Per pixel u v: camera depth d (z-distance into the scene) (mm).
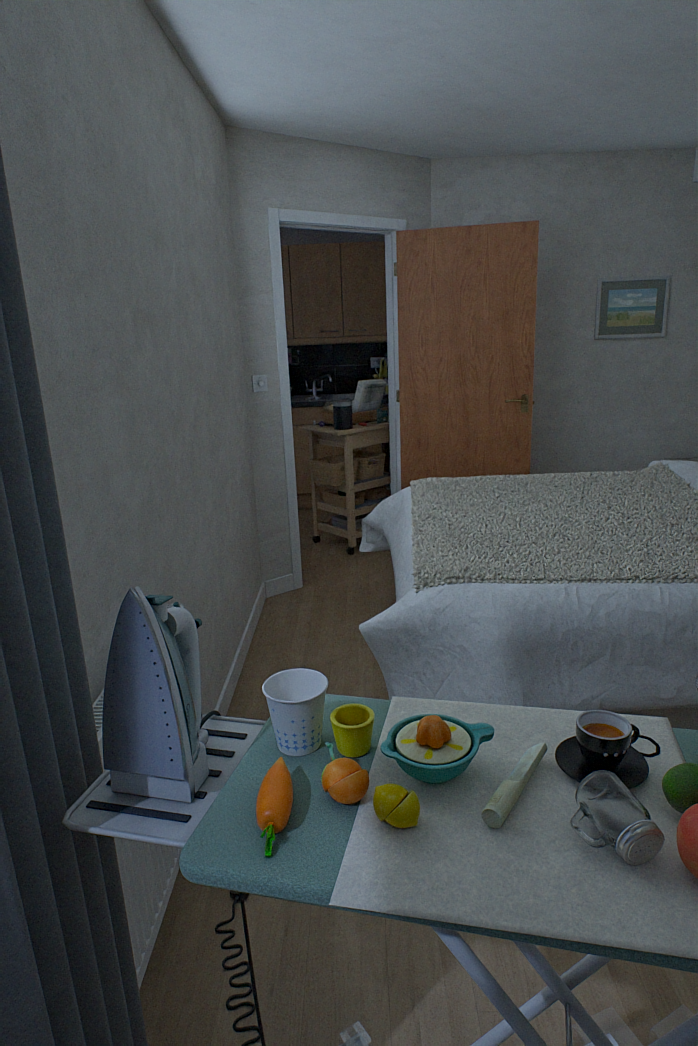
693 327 4196
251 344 3456
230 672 2787
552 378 4283
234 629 2955
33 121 1246
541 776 845
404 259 3870
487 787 829
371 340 5498
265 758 903
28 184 1218
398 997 1510
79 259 1432
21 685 844
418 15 2121
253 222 3330
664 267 4096
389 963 1592
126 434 1681
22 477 850
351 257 5322
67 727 956
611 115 3236
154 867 1525
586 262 4087
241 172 3241
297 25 2157
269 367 3547
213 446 2667
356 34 2240
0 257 840
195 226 2497
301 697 955
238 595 3076
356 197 3667
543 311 4168
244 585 3237
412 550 2437
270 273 3442
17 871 834
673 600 1971
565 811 783
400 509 3292
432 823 773
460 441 4089
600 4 2095
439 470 4172
